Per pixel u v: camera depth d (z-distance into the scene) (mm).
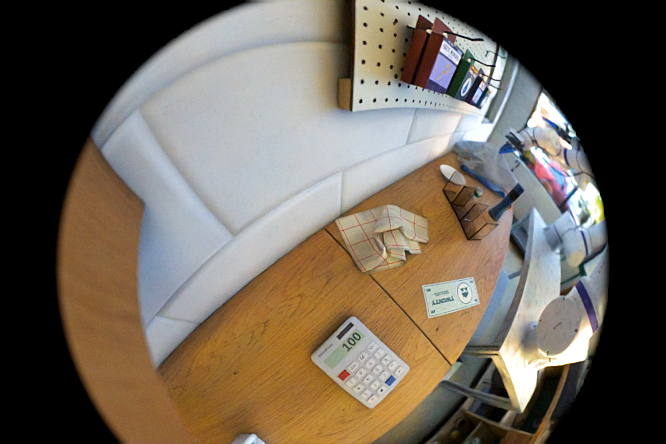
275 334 262
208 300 241
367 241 323
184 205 113
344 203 328
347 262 310
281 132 130
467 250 317
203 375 221
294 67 71
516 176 1054
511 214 379
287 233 277
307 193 235
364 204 365
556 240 341
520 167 913
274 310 278
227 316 272
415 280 294
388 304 278
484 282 285
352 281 296
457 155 505
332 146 189
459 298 275
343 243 326
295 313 276
